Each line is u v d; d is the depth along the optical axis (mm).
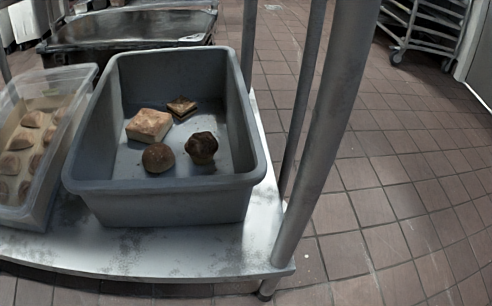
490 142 1218
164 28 1067
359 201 919
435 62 1993
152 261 496
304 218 380
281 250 452
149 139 705
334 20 216
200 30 1051
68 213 550
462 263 693
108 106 668
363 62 226
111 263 480
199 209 514
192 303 648
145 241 528
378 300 647
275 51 1742
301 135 1160
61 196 582
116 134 717
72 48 992
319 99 267
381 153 1104
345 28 208
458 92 1631
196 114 827
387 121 1273
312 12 485
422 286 660
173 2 1729
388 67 1744
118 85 761
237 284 699
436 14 1668
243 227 570
